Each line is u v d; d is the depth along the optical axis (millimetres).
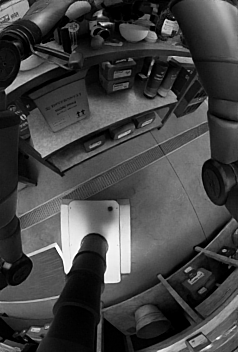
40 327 610
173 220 1193
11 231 206
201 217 1213
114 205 921
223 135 179
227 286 400
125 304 816
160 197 1235
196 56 125
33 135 765
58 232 1103
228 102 140
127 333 696
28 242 1048
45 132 774
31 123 784
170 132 1405
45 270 992
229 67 90
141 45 350
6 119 123
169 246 1133
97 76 934
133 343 555
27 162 1224
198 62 132
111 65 645
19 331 492
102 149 1175
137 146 1334
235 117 147
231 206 183
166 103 891
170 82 732
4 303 747
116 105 849
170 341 232
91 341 104
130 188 1237
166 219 1192
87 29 309
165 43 384
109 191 1218
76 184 1212
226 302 282
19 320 599
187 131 1442
